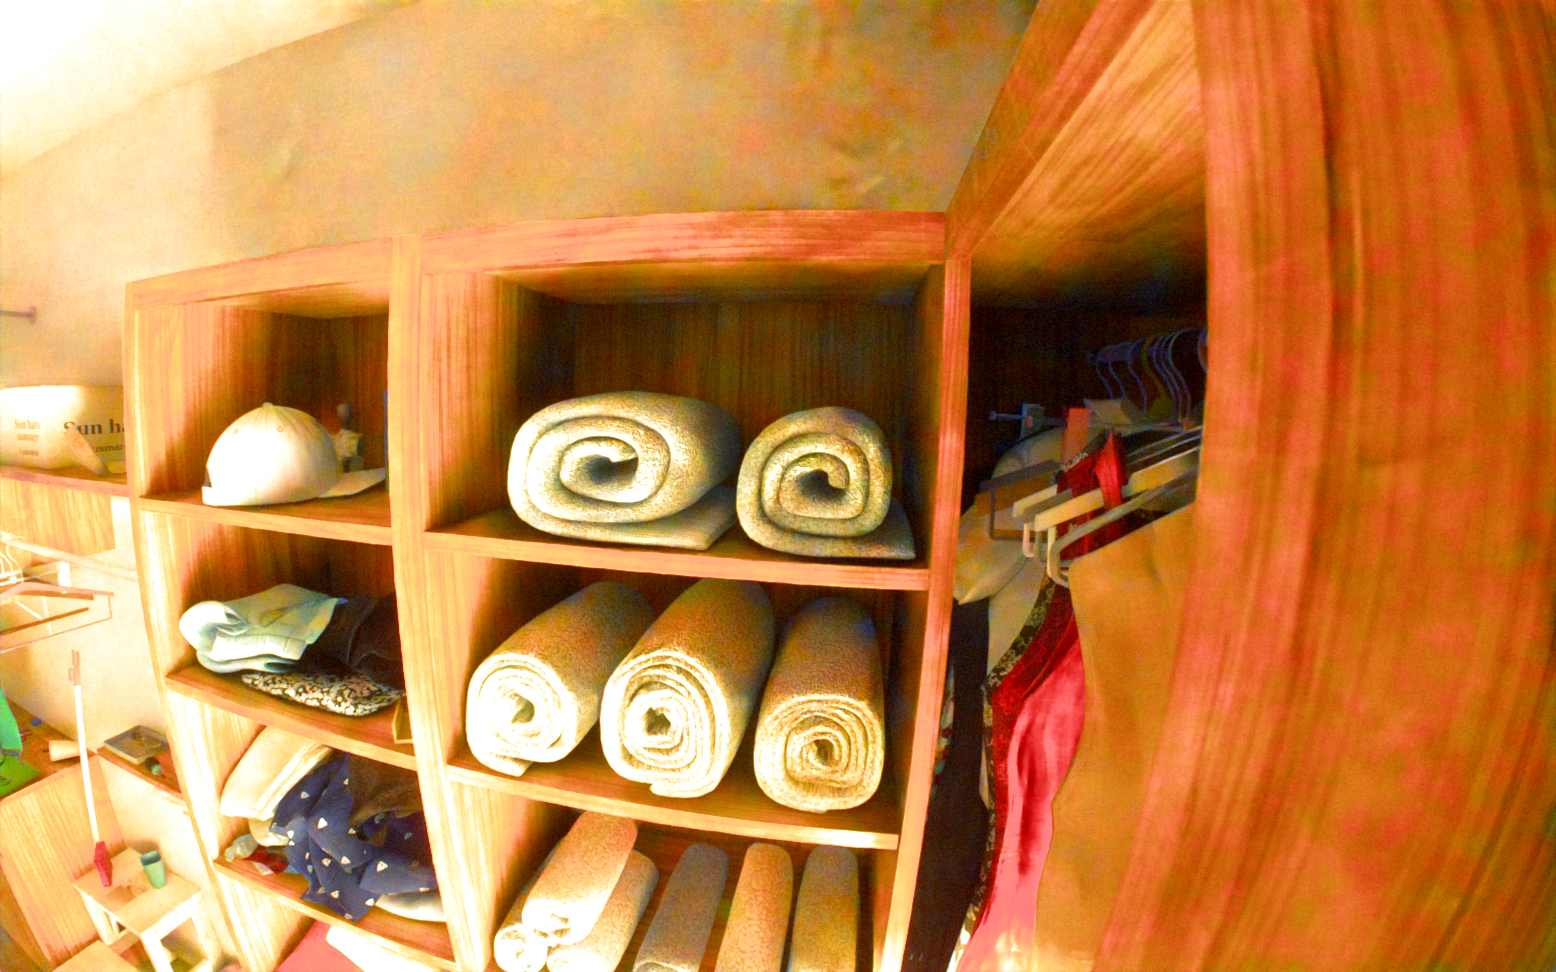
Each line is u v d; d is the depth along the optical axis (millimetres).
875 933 695
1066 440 606
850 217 520
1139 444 612
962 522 683
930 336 611
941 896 794
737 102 908
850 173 893
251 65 1054
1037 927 416
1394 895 80
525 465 623
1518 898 73
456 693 683
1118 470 458
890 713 835
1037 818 492
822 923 716
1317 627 80
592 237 558
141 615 1263
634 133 939
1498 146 65
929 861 790
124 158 1147
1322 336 77
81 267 1205
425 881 773
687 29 907
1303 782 82
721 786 654
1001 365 862
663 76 922
